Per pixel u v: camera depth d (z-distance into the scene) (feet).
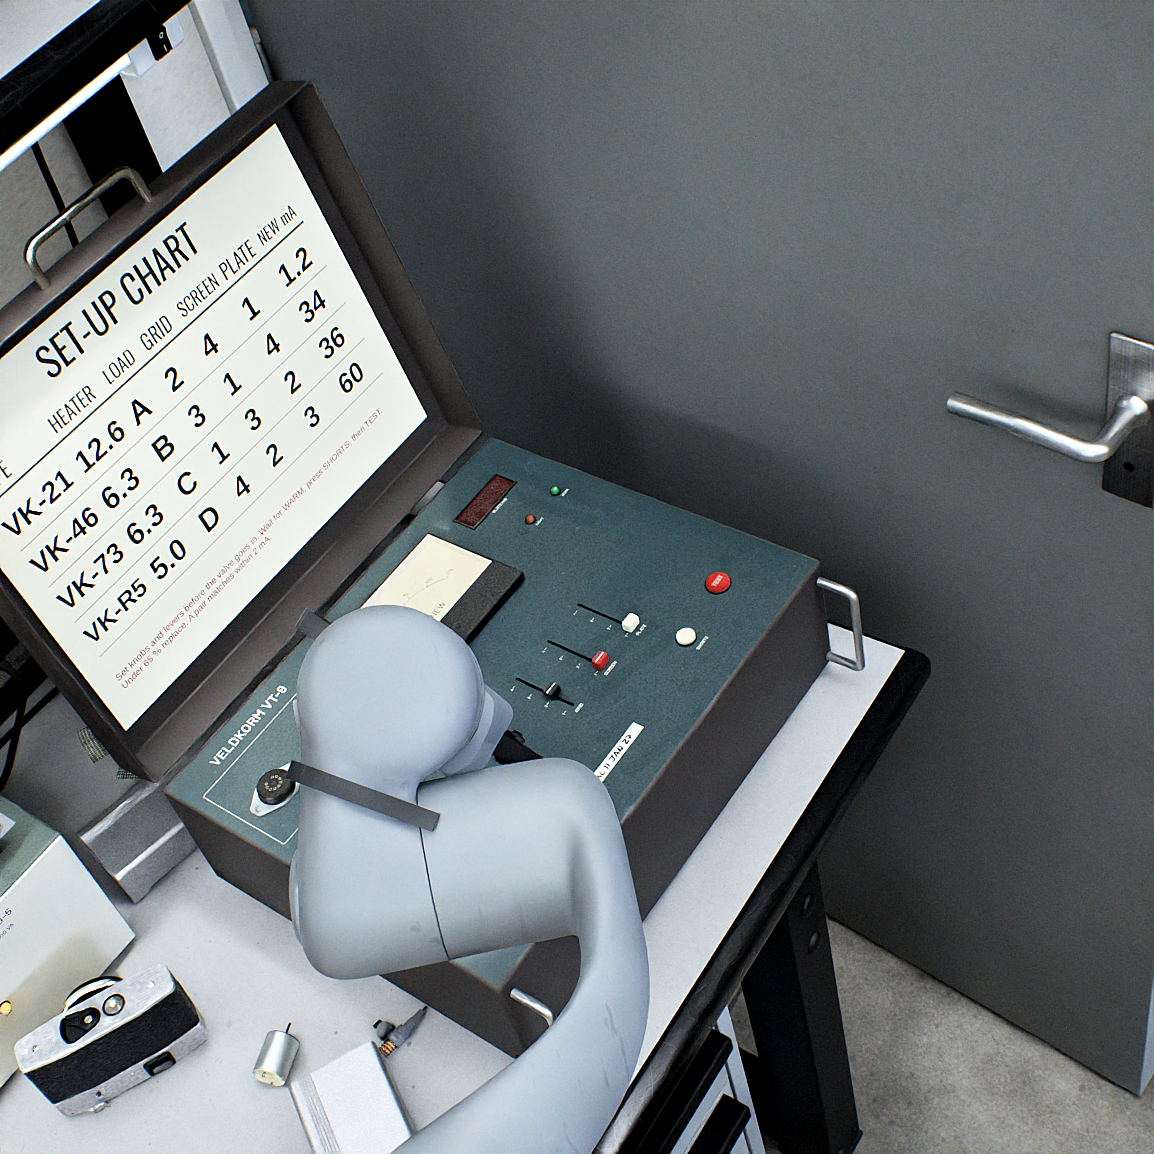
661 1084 3.797
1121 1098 6.226
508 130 4.730
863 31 3.641
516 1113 1.965
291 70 5.266
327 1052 4.001
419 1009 3.999
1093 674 4.646
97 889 4.114
